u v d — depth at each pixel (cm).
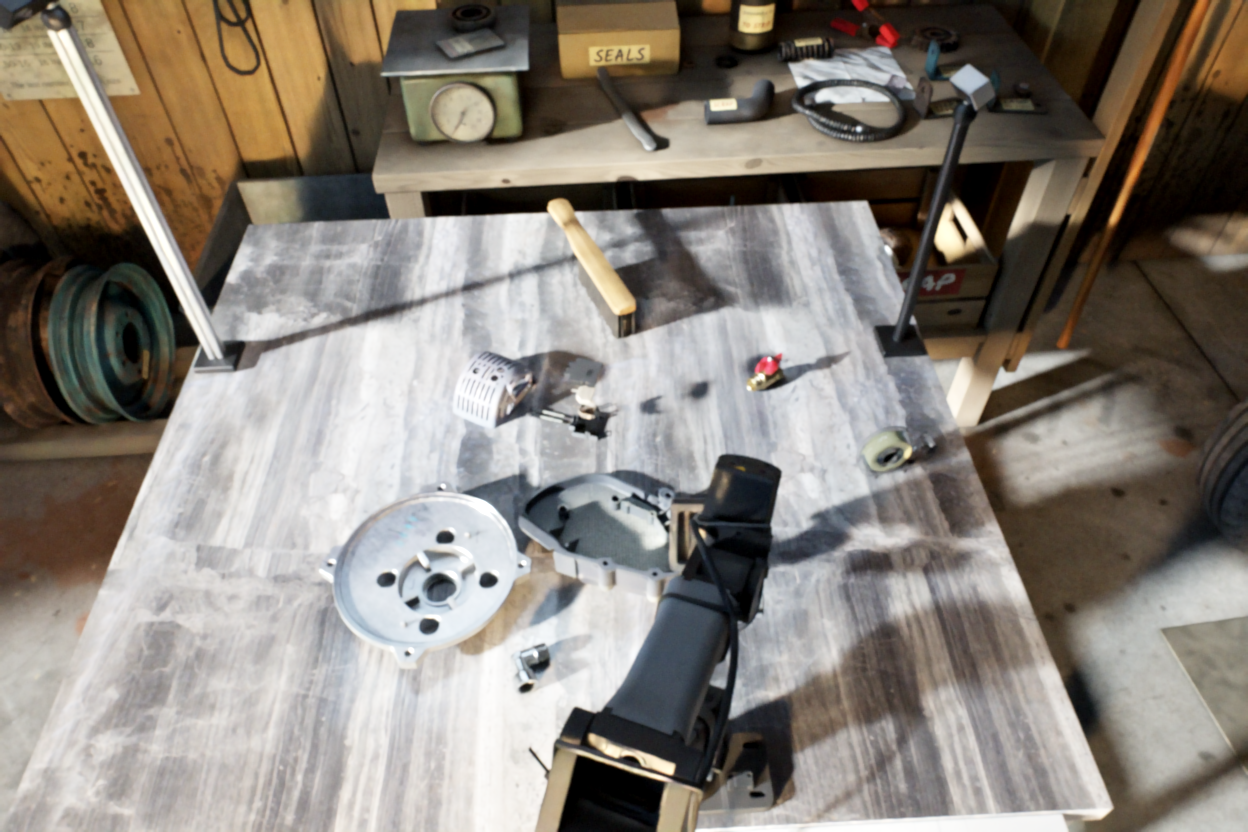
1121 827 168.2
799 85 190.6
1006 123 179.0
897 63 197.1
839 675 95.5
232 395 125.5
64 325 210.0
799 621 100.0
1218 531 213.6
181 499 113.0
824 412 121.7
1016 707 92.8
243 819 86.3
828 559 105.6
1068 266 283.3
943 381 249.2
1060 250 194.9
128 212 246.3
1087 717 182.8
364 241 149.7
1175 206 270.4
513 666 94.8
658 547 106.7
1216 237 280.4
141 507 112.2
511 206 227.4
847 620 100.0
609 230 150.9
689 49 203.2
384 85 224.7
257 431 120.7
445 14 177.7
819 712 92.8
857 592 102.4
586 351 130.6
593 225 152.0
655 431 119.7
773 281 141.0
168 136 230.6
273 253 147.8
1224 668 189.1
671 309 136.8
